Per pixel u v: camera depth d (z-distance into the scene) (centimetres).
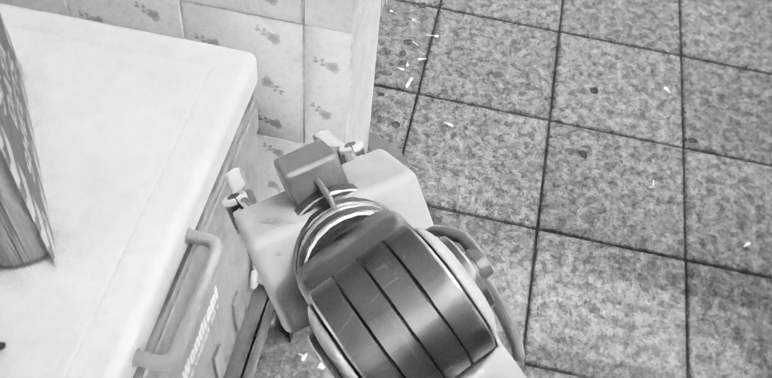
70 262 72.7
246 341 114.2
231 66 88.8
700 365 149.8
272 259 43.0
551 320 153.4
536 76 191.9
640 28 204.7
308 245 41.2
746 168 179.3
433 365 33.8
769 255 165.7
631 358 149.7
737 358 151.1
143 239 74.9
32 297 70.3
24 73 85.8
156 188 78.4
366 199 43.5
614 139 181.7
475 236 163.6
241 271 107.0
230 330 108.1
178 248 76.5
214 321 97.7
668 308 156.6
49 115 82.6
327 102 108.8
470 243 37.7
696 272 162.0
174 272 76.8
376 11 118.3
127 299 71.2
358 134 129.0
